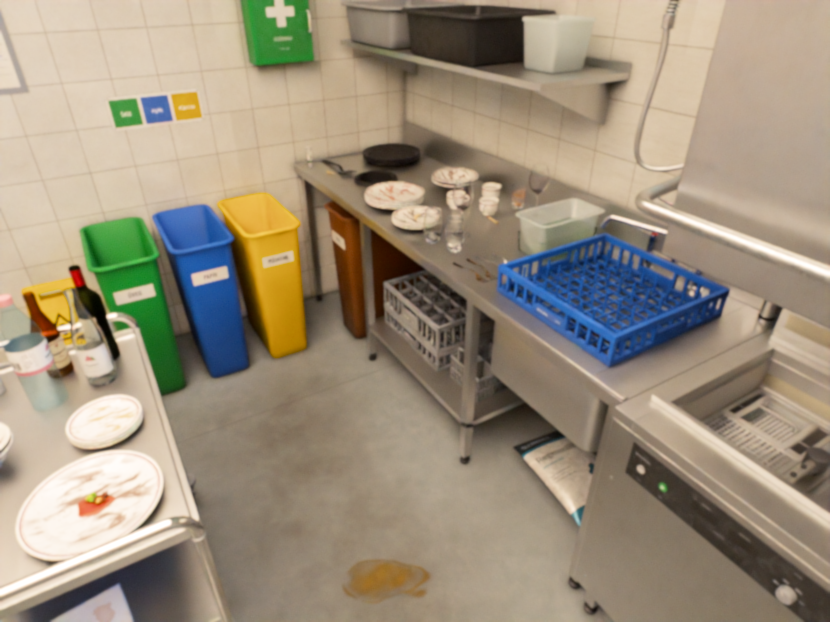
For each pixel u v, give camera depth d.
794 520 1.106
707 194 1.041
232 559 2.018
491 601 1.877
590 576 1.694
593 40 2.055
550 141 2.384
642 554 1.461
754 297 1.777
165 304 2.570
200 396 2.788
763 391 1.646
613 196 2.175
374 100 3.217
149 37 2.522
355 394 2.791
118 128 2.621
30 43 2.320
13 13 2.251
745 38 0.909
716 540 1.230
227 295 2.698
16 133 2.433
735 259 1.029
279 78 2.892
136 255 2.886
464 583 1.932
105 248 2.795
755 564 1.160
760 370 1.604
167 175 2.828
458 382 2.469
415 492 2.268
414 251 2.165
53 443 1.345
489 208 2.440
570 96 1.968
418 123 3.257
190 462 2.416
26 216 2.594
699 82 1.758
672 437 1.303
